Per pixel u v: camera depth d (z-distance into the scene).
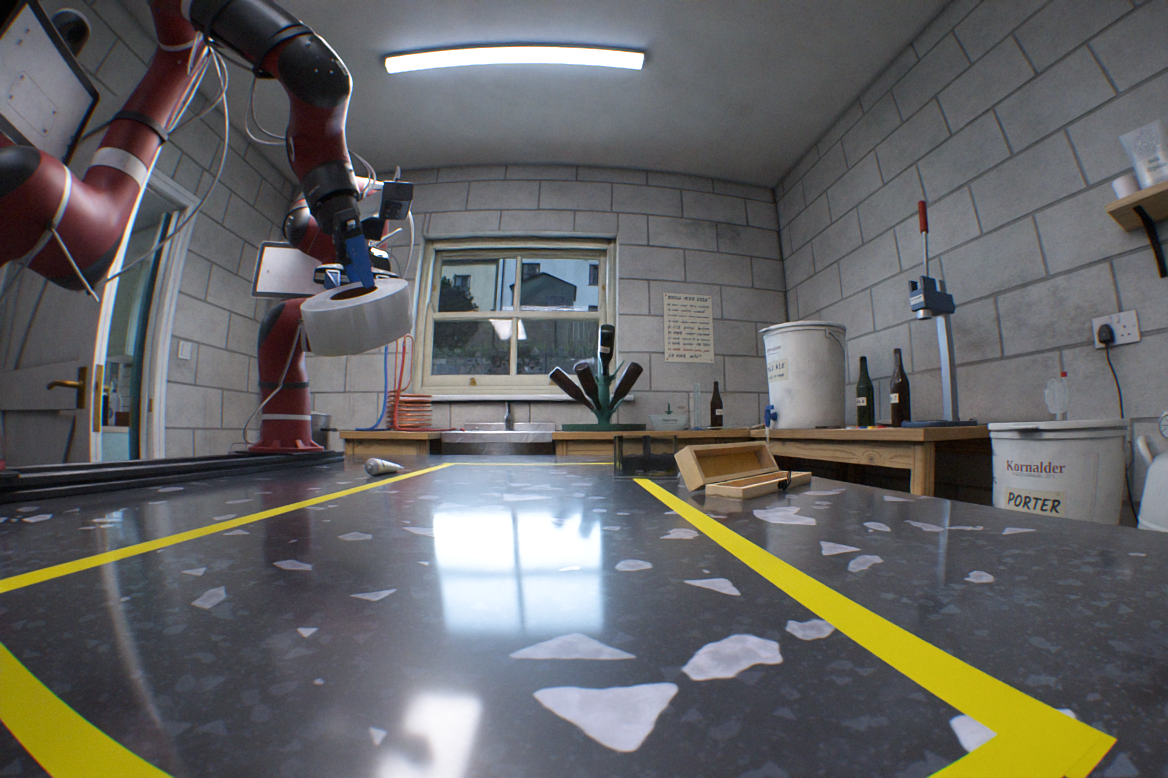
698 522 0.395
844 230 1.865
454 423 2.155
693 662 0.143
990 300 1.070
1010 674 0.091
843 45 1.224
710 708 0.112
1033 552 0.195
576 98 1.712
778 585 0.219
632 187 2.382
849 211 1.806
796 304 2.407
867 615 0.166
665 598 0.210
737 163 2.285
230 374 1.651
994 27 0.695
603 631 0.171
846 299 1.913
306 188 0.412
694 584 0.230
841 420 1.459
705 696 0.119
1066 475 0.509
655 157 2.259
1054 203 0.749
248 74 0.984
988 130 0.909
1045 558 0.180
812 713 0.103
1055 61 0.547
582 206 2.324
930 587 0.183
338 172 0.423
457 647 0.147
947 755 0.068
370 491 0.533
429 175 2.169
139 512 0.229
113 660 0.057
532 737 0.097
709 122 1.905
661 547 0.311
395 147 1.893
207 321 1.425
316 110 0.338
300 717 0.081
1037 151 0.749
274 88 1.143
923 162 1.258
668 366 2.367
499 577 0.237
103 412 1.295
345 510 0.391
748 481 0.613
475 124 1.830
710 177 2.467
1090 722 0.052
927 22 0.956
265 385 0.760
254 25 0.220
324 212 0.429
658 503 0.507
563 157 2.232
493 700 0.114
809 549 0.284
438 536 0.323
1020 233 0.901
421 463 1.044
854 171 1.706
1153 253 0.468
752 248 2.497
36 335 0.347
